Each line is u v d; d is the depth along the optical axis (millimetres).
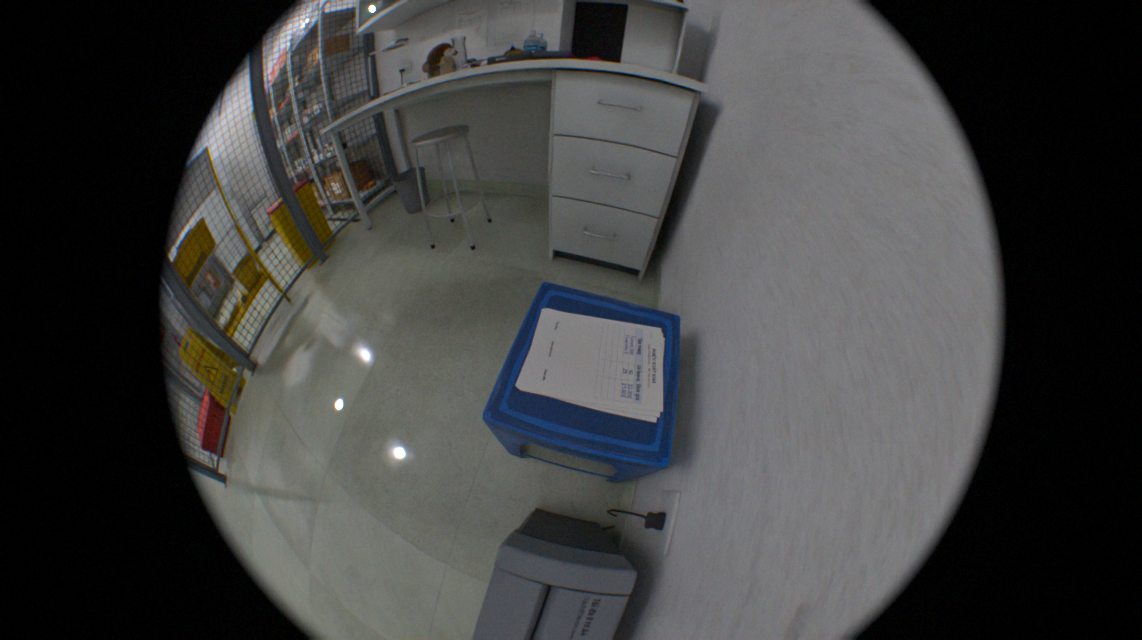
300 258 910
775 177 250
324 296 898
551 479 613
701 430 343
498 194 1543
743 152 354
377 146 1270
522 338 383
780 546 94
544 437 297
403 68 745
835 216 139
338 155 761
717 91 486
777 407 192
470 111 1071
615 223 886
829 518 68
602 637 125
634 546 370
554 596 176
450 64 479
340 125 602
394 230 1263
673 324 425
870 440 68
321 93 656
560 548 265
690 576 170
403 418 650
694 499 271
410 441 609
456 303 959
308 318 797
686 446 372
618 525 508
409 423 645
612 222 886
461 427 673
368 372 719
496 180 1473
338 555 236
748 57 252
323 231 1058
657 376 359
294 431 458
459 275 1055
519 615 146
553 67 453
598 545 316
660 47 596
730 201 416
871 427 71
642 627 153
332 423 555
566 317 410
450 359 808
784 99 186
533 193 1502
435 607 260
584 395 333
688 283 625
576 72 476
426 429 646
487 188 1528
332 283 960
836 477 84
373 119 1019
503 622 133
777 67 171
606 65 428
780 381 200
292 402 526
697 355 456
